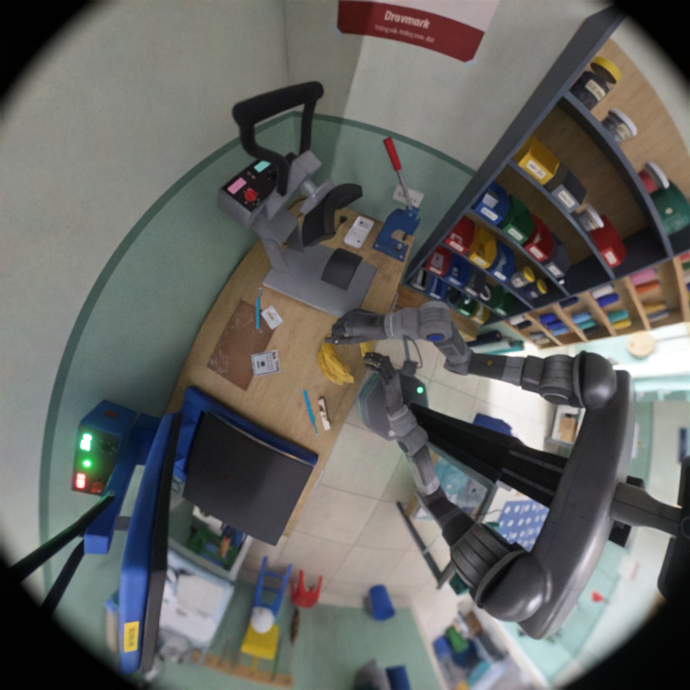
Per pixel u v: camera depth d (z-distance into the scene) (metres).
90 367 0.187
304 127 0.208
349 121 0.408
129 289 0.258
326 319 0.632
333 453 1.185
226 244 0.540
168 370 0.462
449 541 0.197
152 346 0.375
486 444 0.434
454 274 0.809
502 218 0.395
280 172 0.228
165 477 0.149
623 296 0.331
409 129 0.378
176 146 0.198
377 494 1.125
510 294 0.785
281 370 0.570
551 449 1.380
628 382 0.118
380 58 0.198
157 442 0.198
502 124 0.240
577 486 0.103
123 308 0.255
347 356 0.610
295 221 0.466
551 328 0.747
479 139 0.312
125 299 0.254
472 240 0.559
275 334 0.596
